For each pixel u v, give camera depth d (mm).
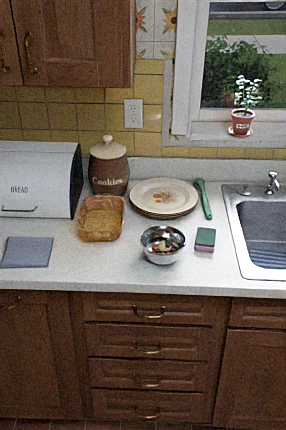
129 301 1382
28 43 1161
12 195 1526
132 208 1609
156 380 1608
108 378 1615
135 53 1482
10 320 1451
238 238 1455
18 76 1249
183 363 1537
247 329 1428
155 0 1422
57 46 1199
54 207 1530
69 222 1536
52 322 1446
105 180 1578
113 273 1316
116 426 1861
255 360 1509
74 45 1194
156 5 1430
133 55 1362
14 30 1181
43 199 1523
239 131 1645
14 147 1622
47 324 1465
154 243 1421
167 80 1562
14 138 1719
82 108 1633
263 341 1447
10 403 1739
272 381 1568
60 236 1469
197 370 1555
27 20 1163
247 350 1490
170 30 1471
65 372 1599
